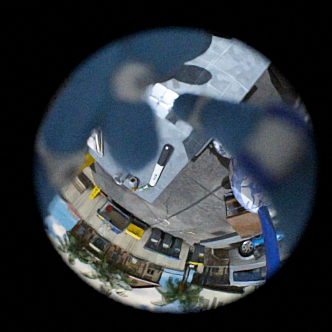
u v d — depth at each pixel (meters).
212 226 2.016
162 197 1.800
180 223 2.339
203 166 1.149
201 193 1.426
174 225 2.557
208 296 3.280
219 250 3.663
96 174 2.387
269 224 0.183
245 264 1.432
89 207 2.607
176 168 0.209
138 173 0.259
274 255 0.091
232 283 1.248
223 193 1.301
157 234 3.053
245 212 0.824
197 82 0.102
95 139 0.238
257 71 0.053
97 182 2.765
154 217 2.613
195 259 2.578
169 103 0.102
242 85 0.081
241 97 0.094
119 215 3.231
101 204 3.032
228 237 2.054
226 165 1.042
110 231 2.578
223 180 1.174
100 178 2.417
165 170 0.222
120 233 2.744
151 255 2.731
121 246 2.418
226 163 1.028
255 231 1.009
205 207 1.609
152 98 0.102
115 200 3.022
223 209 1.514
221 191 1.291
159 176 0.239
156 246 2.671
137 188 0.308
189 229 2.468
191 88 0.110
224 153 0.723
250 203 0.266
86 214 2.355
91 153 0.295
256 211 0.281
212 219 1.809
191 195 1.517
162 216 2.374
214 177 1.191
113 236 2.516
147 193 0.306
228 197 1.318
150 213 2.510
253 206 0.269
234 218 0.908
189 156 0.183
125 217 3.262
